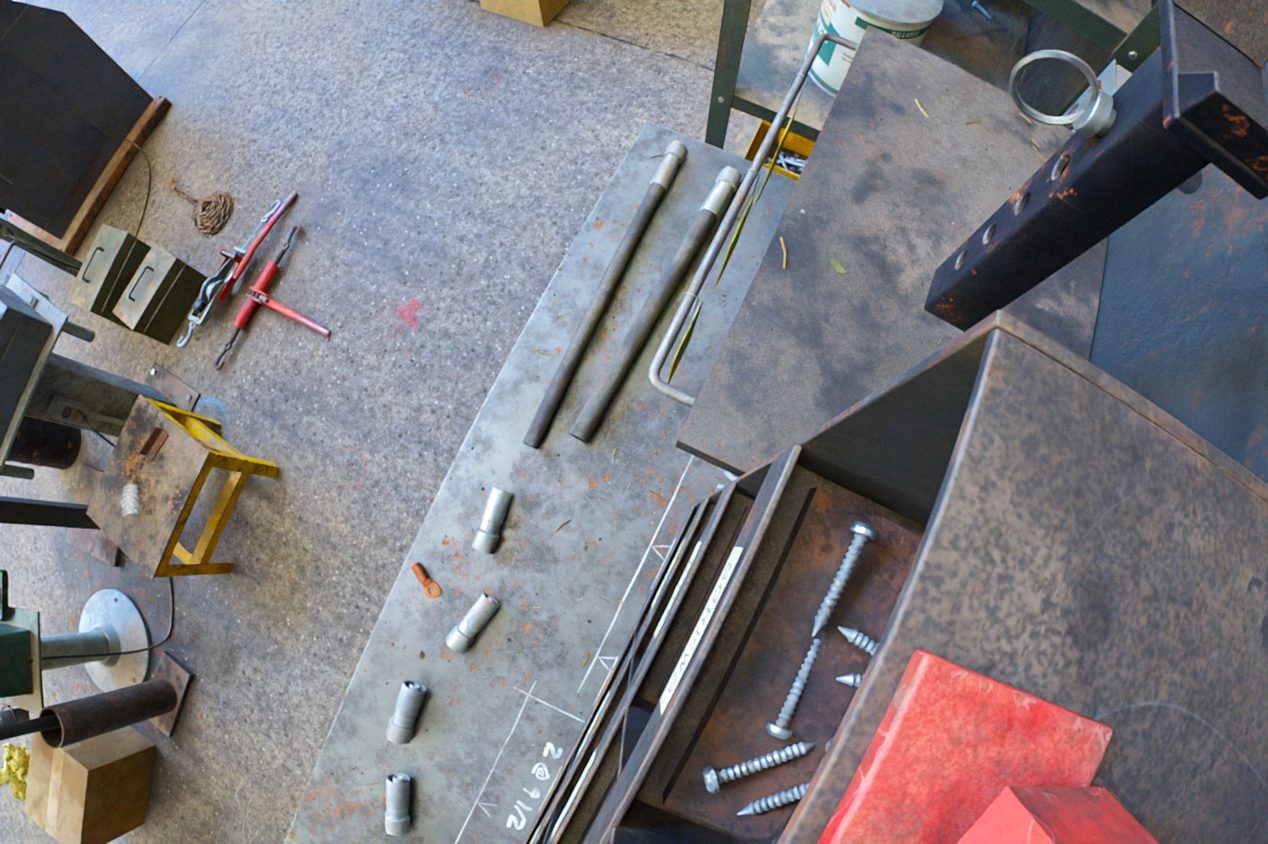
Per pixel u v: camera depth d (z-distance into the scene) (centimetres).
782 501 20.6
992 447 6.9
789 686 18.4
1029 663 6.4
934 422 11.4
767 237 68.2
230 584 152.2
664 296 64.6
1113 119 17.4
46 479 158.0
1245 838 5.7
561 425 64.1
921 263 40.8
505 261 170.1
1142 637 6.4
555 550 61.6
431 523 62.2
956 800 5.7
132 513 122.4
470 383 163.2
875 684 6.4
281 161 179.3
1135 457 6.9
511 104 181.4
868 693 6.4
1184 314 29.5
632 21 188.7
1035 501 6.8
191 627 149.4
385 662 59.3
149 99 179.8
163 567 122.7
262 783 140.7
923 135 43.1
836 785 6.2
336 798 56.1
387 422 161.2
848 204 41.7
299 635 149.7
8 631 104.0
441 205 174.1
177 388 162.8
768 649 18.7
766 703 18.3
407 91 183.7
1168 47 13.4
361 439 160.3
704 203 67.3
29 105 132.1
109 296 150.4
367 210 174.4
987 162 42.7
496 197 174.3
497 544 61.8
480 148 178.1
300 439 160.4
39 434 141.7
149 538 121.2
